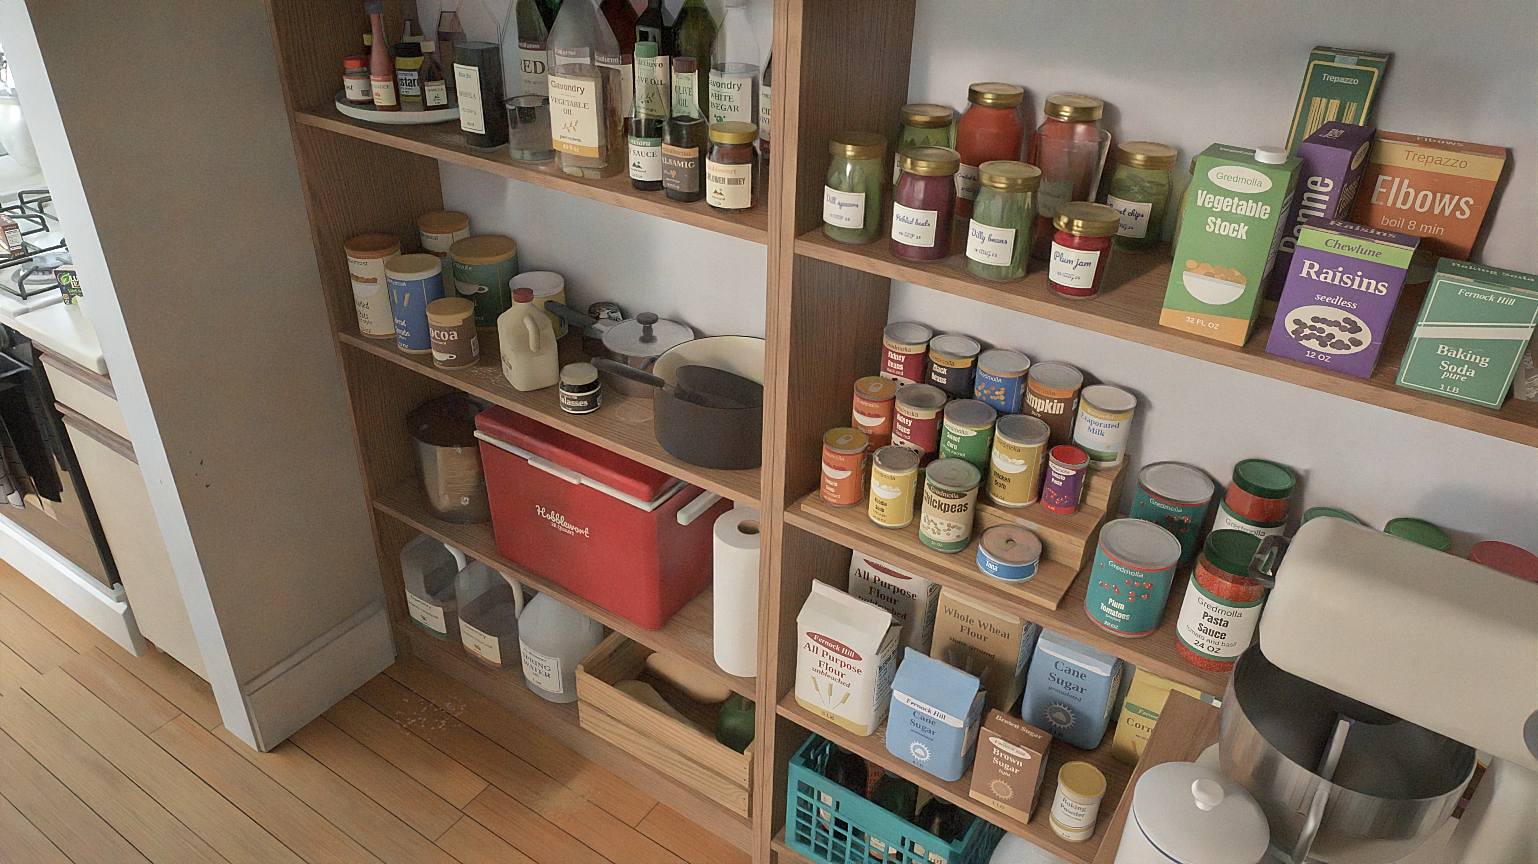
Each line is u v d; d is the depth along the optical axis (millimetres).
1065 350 1524
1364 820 868
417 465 2146
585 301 2054
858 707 1671
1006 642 1666
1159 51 1290
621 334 1853
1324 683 880
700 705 2203
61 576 2454
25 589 2658
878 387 1559
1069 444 1524
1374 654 840
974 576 1427
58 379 2009
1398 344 1116
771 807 1882
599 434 1733
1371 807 860
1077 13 1325
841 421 1639
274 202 1884
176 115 1695
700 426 1612
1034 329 1538
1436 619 810
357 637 2347
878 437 1569
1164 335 1125
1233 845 857
